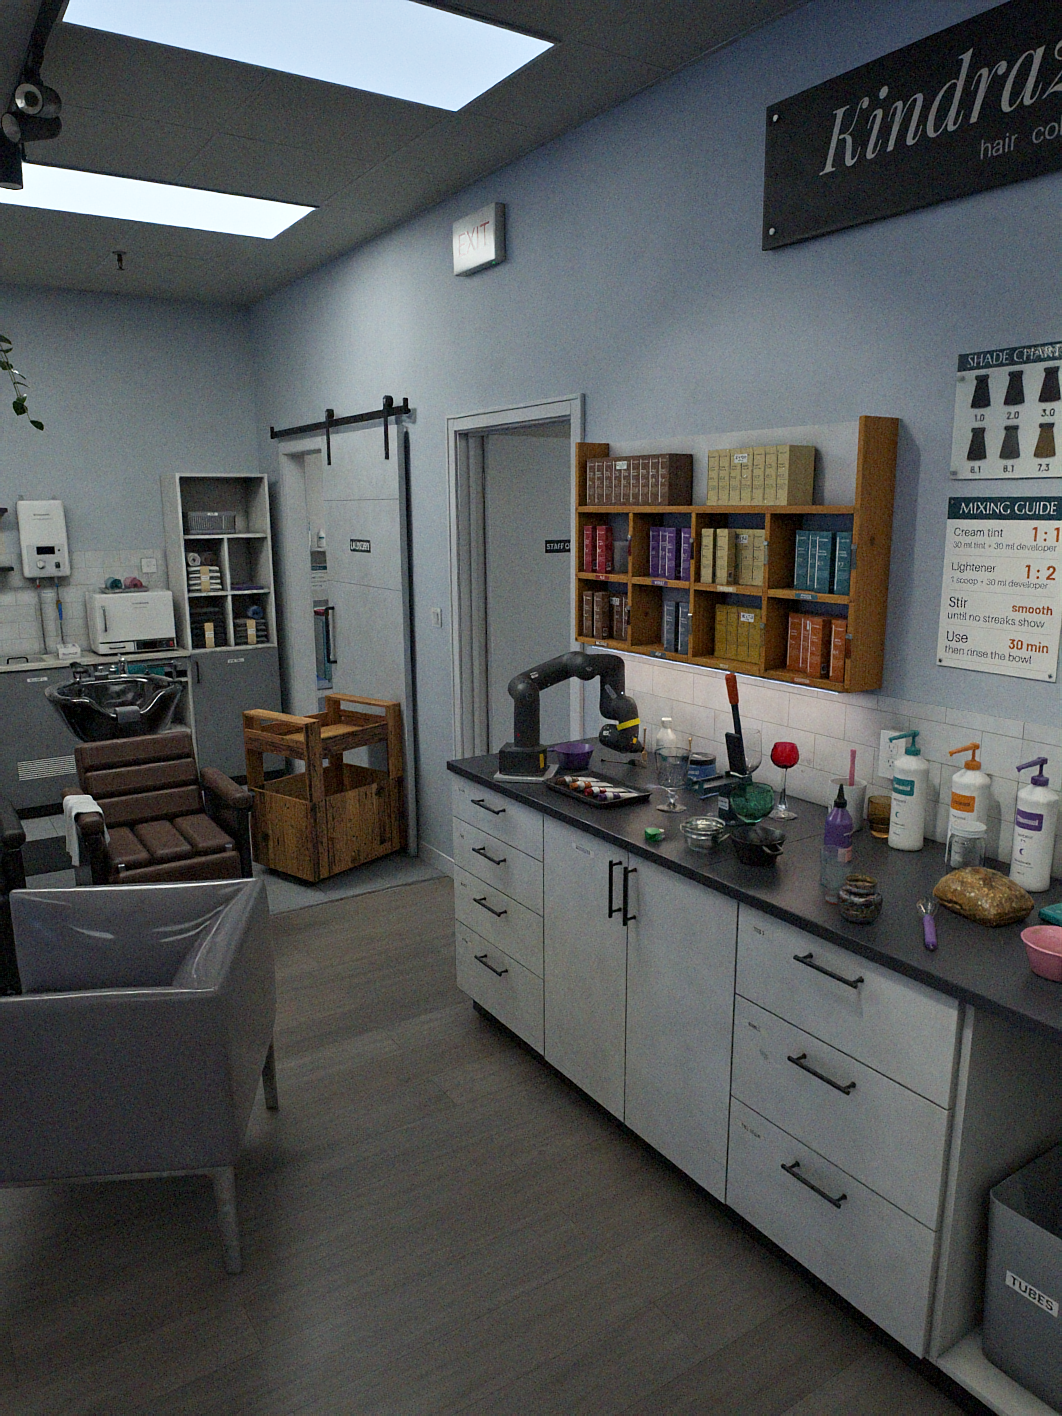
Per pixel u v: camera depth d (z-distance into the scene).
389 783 4.847
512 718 4.543
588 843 2.637
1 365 2.633
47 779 5.598
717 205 2.796
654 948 2.449
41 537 5.641
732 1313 2.142
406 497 4.654
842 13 2.374
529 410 3.687
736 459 2.706
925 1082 1.808
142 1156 2.149
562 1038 2.869
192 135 3.320
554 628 4.614
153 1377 1.981
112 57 2.726
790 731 2.799
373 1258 2.308
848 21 2.363
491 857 3.033
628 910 2.522
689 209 2.890
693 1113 2.397
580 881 2.691
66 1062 2.081
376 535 4.839
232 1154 2.180
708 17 2.533
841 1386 1.955
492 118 3.202
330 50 2.687
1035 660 2.169
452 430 4.187
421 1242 2.360
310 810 4.455
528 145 3.450
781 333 2.661
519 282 3.665
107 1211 2.461
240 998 2.272
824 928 1.950
